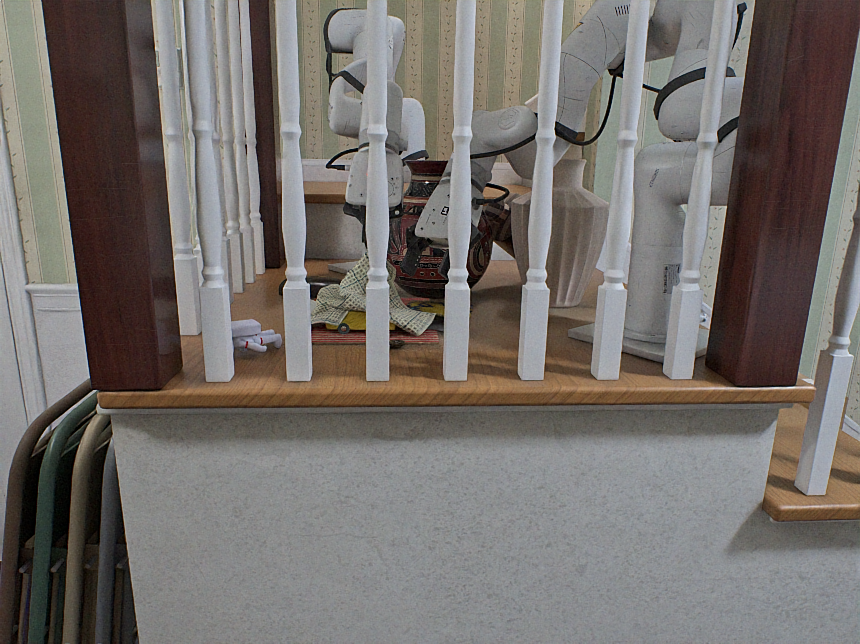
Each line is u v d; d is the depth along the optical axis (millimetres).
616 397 843
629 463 911
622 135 790
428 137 2605
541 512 922
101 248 745
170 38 927
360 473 885
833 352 889
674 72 991
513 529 926
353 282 1089
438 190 1051
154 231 770
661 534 947
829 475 1004
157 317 781
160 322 791
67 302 1701
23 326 1706
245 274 1467
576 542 940
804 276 816
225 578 915
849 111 1723
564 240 1199
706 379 879
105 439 988
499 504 914
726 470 925
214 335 813
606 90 1664
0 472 1855
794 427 1185
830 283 1852
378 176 777
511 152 1015
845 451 1089
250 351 962
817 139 770
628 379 872
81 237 740
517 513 920
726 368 874
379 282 813
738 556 967
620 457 907
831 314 1879
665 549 954
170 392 800
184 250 1005
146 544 891
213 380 829
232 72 1356
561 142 1072
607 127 1689
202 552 901
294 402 813
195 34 722
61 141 711
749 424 908
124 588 973
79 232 739
